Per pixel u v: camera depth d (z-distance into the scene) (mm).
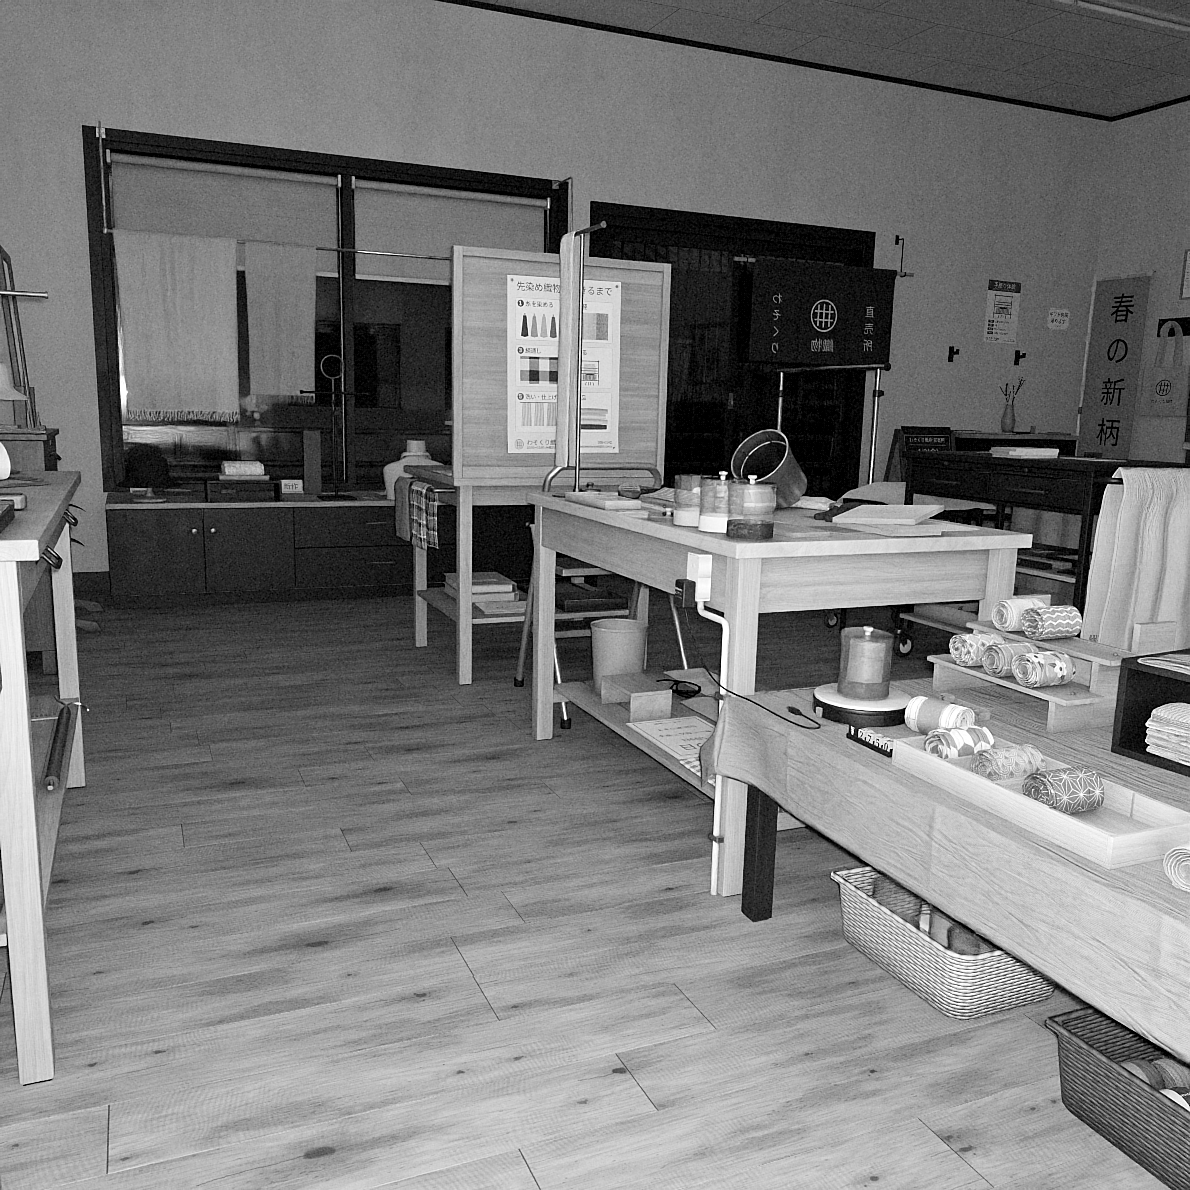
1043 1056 1684
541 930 2046
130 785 2749
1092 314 7710
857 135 6792
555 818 2603
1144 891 1260
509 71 5853
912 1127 1508
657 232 6388
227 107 5332
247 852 2362
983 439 7071
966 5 5592
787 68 6516
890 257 7051
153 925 2026
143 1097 1529
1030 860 1375
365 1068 1609
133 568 4933
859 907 1965
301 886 2204
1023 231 7452
